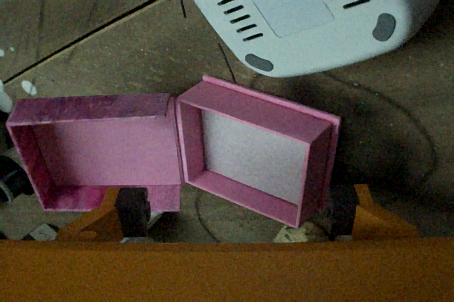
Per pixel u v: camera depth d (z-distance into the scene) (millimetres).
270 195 266
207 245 166
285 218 254
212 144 265
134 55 266
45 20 289
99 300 144
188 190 323
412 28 143
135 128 247
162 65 259
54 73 321
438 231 230
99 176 271
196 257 160
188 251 163
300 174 244
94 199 269
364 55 155
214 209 322
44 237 497
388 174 224
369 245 162
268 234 307
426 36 172
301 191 230
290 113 224
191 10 224
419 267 152
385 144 214
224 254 161
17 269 155
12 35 320
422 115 195
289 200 261
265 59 178
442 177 209
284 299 143
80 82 311
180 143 256
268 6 162
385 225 184
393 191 230
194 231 355
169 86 267
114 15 254
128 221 204
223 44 228
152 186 276
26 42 315
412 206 229
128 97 232
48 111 225
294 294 145
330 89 212
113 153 259
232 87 238
